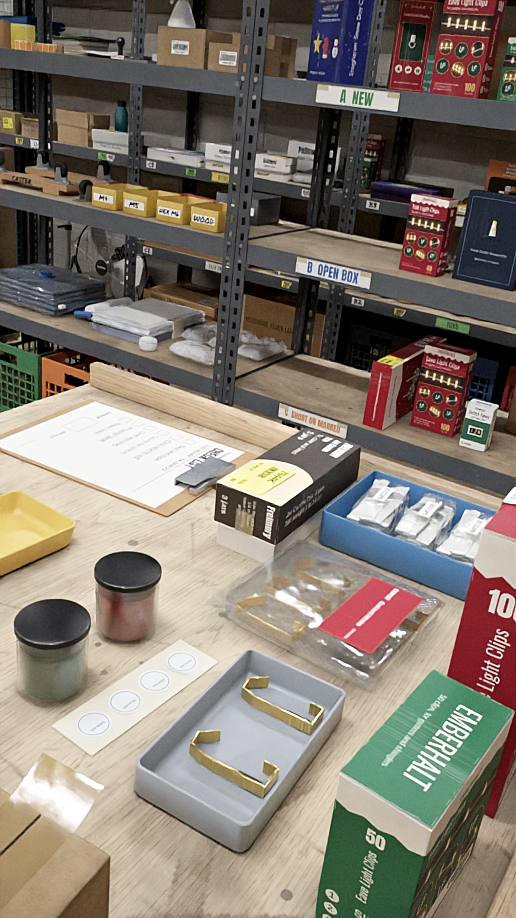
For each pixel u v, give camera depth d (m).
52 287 2.890
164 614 0.813
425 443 2.163
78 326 2.801
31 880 0.442
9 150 3.257
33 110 4.957
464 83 1.894
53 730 0.659
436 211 2.020
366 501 0.989
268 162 3.695
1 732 0.651
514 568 0.546
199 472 1.077
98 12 4.485
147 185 4.659
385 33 3.676
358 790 0.469
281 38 2.320
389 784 0.468
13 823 0.474
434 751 0.495
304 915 0.534
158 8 4.273
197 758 0.637
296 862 0.570
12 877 0.443
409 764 0.483
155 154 4.013
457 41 1.877
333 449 1.023
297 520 0.927
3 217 3.333
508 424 2.293
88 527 0.950
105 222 2.490
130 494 1.026
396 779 0.472
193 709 0.661
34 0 4.674
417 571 0.906
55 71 2.419
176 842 0.575
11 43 2.702
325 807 0.616
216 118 4.282
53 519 0.925
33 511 0.945
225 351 2.385
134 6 3.794
